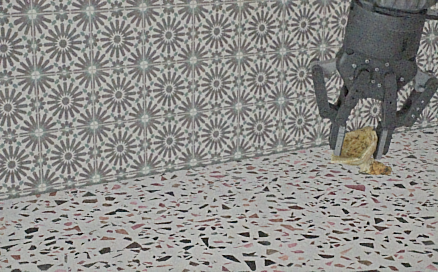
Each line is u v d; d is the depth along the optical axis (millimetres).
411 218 1275
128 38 1372
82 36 1329
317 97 817
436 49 1744
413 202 1343
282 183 1428
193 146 1493
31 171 1344
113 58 1367
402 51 766
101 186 1403
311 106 1610
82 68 1343
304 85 1588
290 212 1294
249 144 1557
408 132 1757
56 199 1340
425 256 1137
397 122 836
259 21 1496
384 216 1282
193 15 1423
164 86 1430
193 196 1360
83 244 1165
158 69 1416
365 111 1686
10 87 1290
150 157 1453
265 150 1580
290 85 1570
